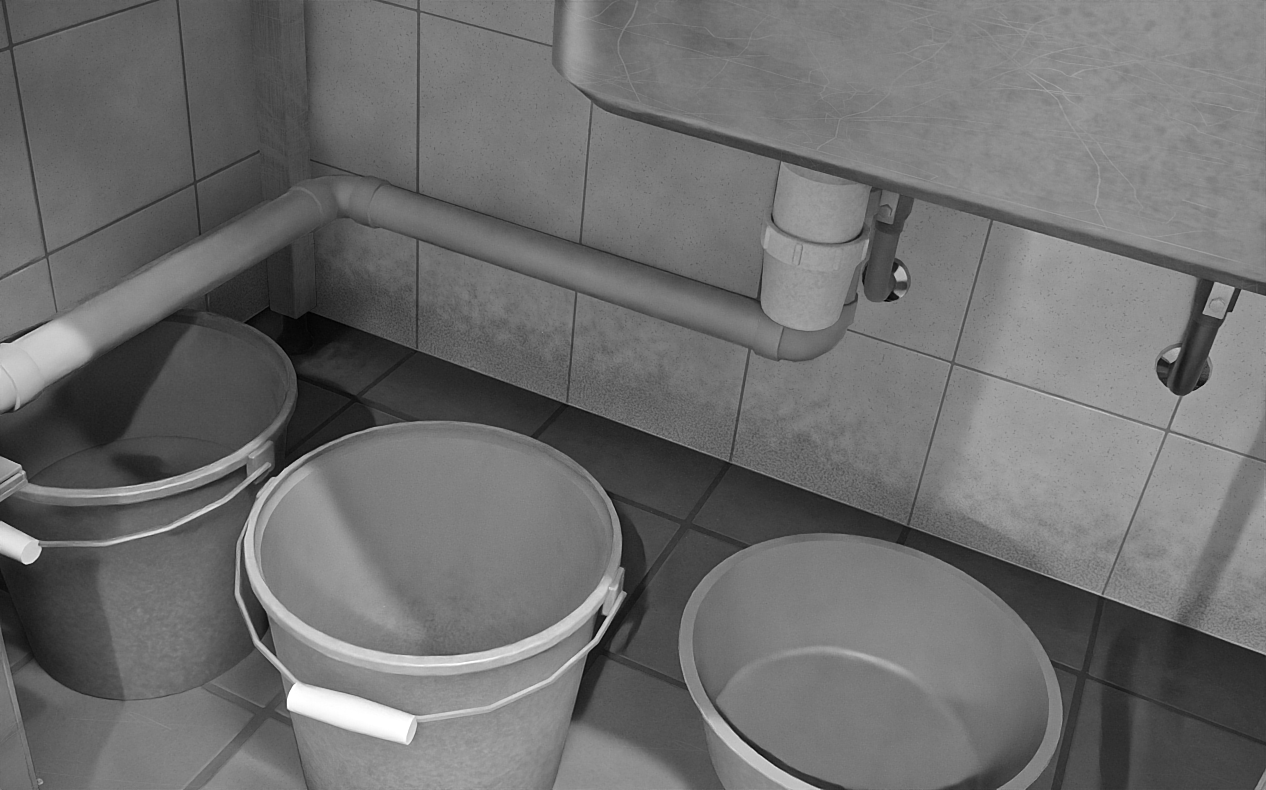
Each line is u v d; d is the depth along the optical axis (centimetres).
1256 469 112.9
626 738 104.3
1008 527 126.4
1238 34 47.5
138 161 126.5
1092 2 49.1
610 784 100.3
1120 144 51.2
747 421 133.9
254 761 98.5
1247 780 107.7
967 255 115.0
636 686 109.2
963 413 122.7
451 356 147.4
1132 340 112.2
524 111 127.9
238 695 103.8
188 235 136.7
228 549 97.5
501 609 105.1
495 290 140.2
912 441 126.5
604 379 139.5
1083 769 106.8
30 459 105.9
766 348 107.5
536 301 138.5
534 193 132.0
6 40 107.9
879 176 57.1
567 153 128.0
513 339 142.3
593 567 93.8
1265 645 120.4
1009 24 50.8
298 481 92.3
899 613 112.3
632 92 59.4
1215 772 108.0
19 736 82.7
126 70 121.3
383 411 138.6
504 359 144.3
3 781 82.6
